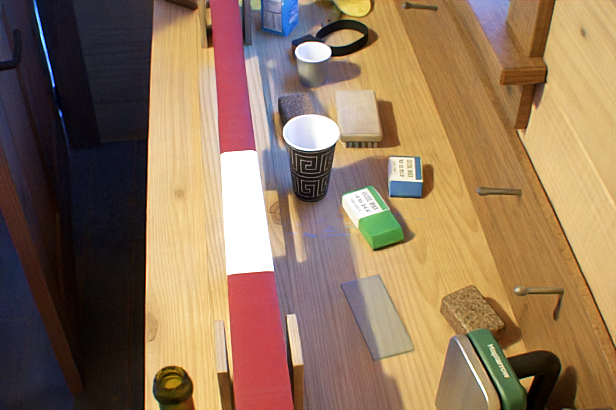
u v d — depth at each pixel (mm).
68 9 2307
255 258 955
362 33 1549
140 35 2425
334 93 1414
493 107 1086
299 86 1428
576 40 844
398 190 1224
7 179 1488
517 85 989
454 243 1165
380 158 1294
